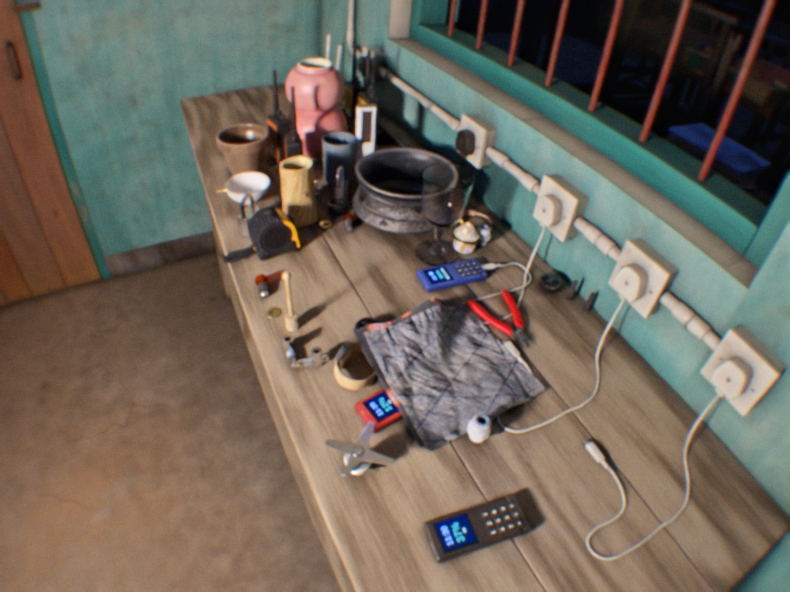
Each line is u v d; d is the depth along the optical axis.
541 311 0.825
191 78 1.601
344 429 0.628
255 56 1.660
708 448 0.639
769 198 1.002
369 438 0.572
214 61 1.602
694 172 0.691
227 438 1.463
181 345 1.717
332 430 0.625
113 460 1.353
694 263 0.635
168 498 1.293
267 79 1.739
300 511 1.317
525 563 0.513
